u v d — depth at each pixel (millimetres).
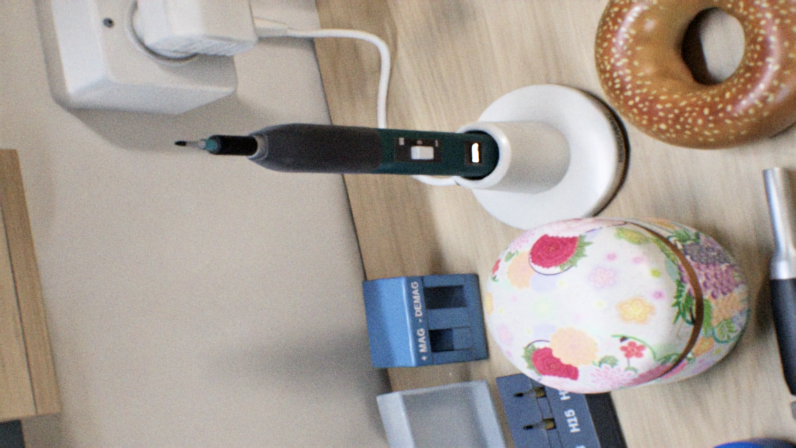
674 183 572
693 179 565
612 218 539
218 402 624
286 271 674
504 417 637
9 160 516
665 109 535
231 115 681
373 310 628
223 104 680
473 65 649
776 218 524
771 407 541
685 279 504
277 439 639
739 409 551
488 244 643
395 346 618
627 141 588
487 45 643
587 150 588
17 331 497
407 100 679
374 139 528
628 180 588
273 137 500
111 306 602
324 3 721
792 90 499
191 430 610
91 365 586
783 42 495
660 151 577
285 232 681
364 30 700
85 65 595
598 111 587
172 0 590
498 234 639
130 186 628
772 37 497
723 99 514
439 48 664
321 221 700
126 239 618
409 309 613
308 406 657
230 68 633
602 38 555
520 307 521
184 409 611
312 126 511
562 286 508
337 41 714
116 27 597
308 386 661
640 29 545
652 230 525
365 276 708
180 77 612
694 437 566
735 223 552
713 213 559
